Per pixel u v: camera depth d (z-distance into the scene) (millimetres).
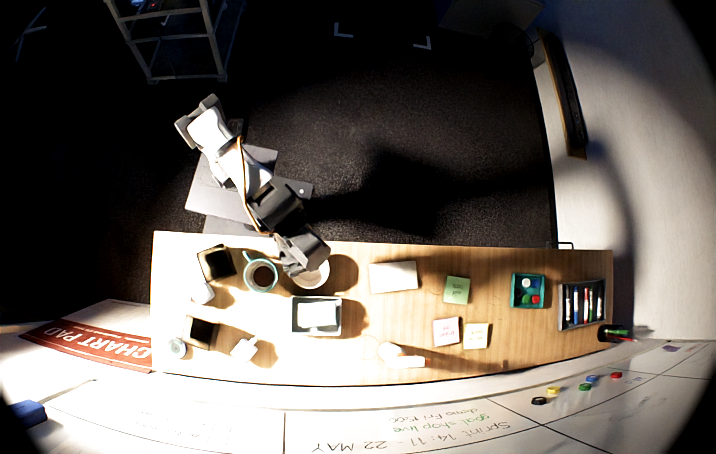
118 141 1663
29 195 1494
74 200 1561
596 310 1093
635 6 1064
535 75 2121
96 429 379
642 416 408
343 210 1806
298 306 915
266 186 607
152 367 856
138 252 1595
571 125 1630
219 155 577
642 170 1250
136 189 1644
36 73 1602
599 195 1577
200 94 1786
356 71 1958
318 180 1811
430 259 1020
